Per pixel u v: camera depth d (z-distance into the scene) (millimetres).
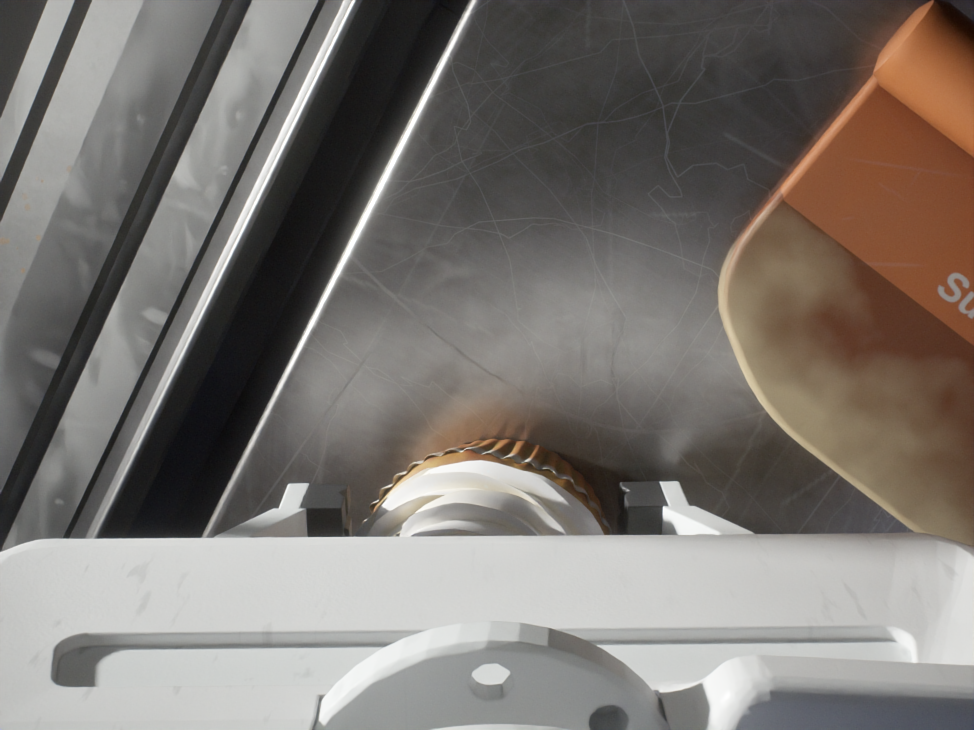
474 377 297
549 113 278
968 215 258
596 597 206
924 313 266
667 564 218
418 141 286
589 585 210
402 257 293
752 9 264
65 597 204
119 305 737
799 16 263
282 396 308
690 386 287
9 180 466
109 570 214
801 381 275
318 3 672
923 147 257
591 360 291
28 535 789
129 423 894
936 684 165
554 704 169
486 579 212
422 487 265
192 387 878
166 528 1053
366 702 168
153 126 574
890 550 224
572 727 171
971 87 240
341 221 1018
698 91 271
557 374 293
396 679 167
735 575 214
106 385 752
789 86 267
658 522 265
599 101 275
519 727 127
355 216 1015
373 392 303
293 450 311
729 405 287
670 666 189
